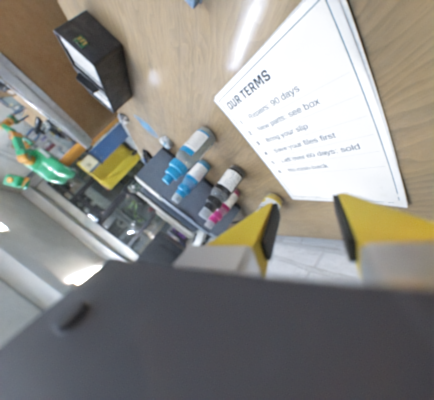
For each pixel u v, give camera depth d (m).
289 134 0.186
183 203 0.468
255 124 0.206
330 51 0.107
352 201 0.053
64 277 2.873
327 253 0.328
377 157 0.144
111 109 0.336
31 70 0.328
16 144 1.285
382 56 0.095
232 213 0.491
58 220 4.437
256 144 0.236
